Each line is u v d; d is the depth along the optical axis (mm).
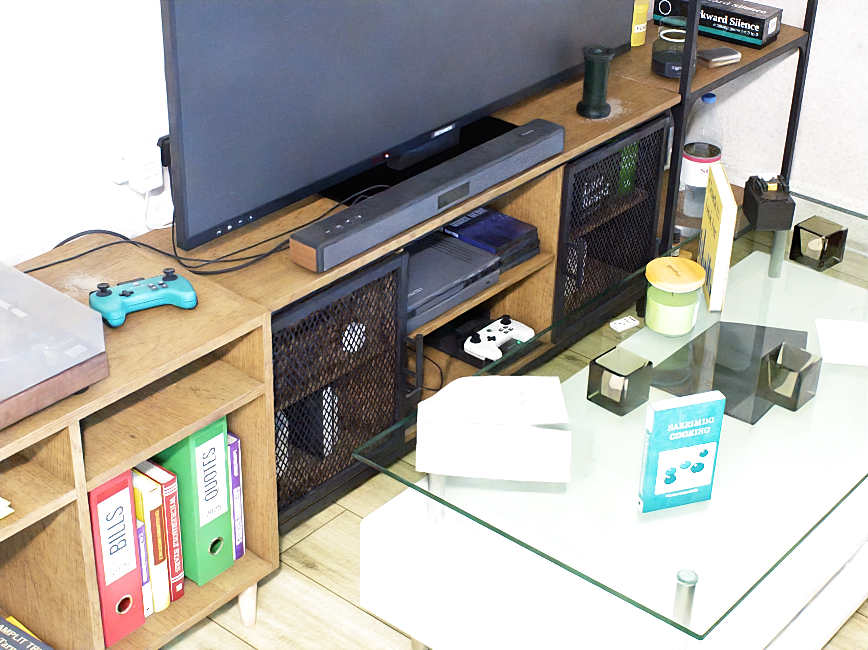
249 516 2491
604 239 3511
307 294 2504
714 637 2156
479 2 2782
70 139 2435
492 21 2835
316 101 2524
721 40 3569
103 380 2088
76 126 2435
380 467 2249
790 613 2208
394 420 2836
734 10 3529
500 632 2244
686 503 2186
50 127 2395
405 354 2768
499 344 3148
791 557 2317
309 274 2494
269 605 2617
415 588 2340
